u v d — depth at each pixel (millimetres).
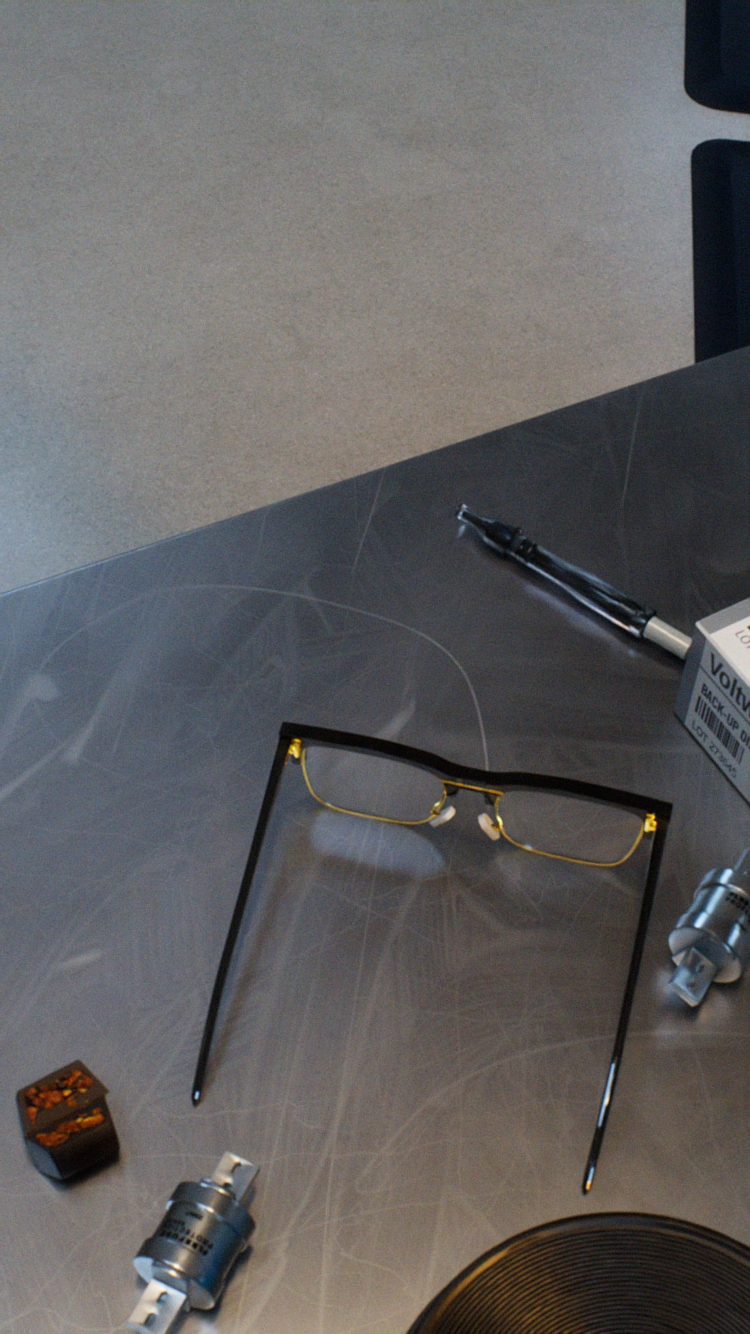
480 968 693
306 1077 658
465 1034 673
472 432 2150
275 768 702
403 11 2763
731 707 740
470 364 2230
